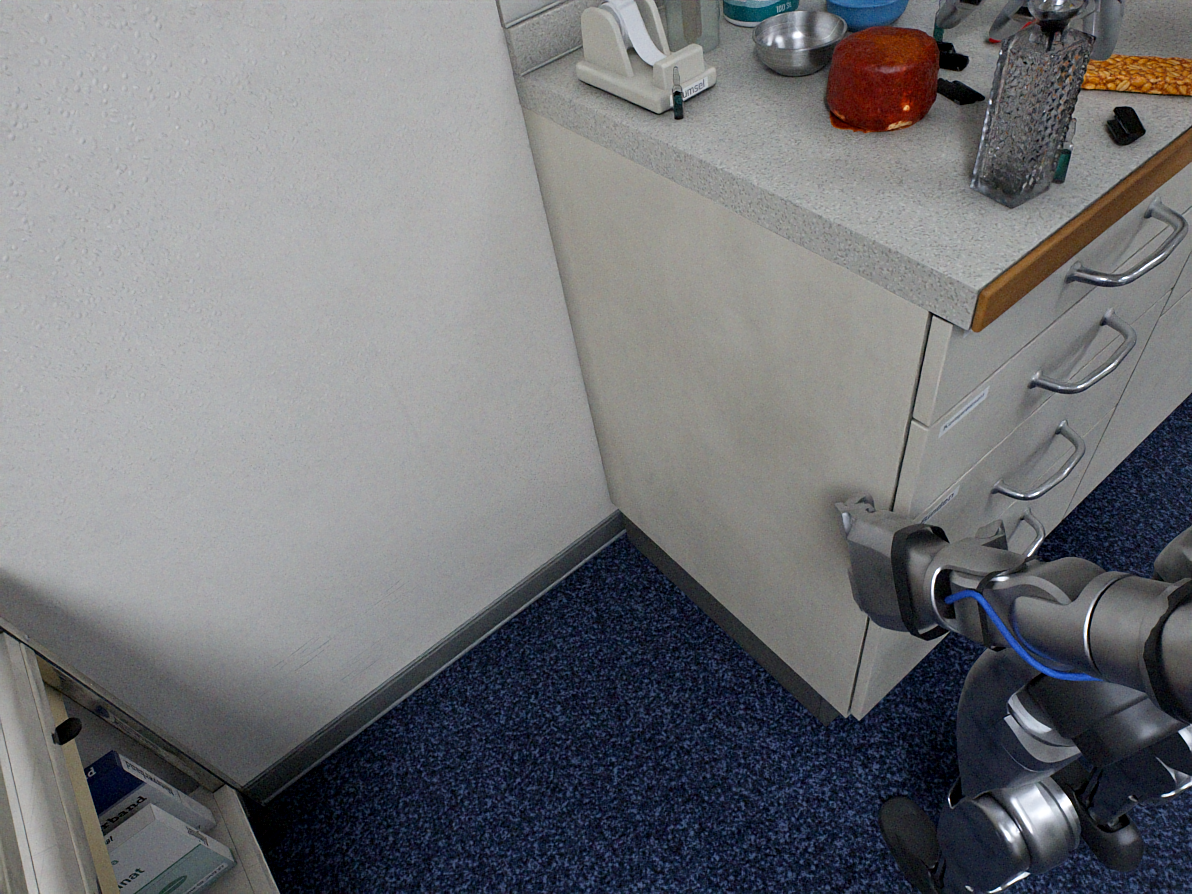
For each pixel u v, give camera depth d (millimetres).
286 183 809
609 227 919
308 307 899
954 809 867
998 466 879
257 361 895
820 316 705
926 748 1216
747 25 881
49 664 844
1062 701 581
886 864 1122
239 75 729
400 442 1093
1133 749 547
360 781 1313
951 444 737
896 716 1255
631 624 1430
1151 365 1098
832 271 660
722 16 915
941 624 534
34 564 857
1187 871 1066
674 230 815
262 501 1001
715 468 1050
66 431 803
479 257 1010
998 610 485
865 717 1261
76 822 684
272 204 811
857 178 661
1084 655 425
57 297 733
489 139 928
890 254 598
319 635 1197
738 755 1252
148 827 905
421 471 1148
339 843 1252
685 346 932
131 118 694
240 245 813
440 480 1182
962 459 782
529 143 965
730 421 946
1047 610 445
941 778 1185
